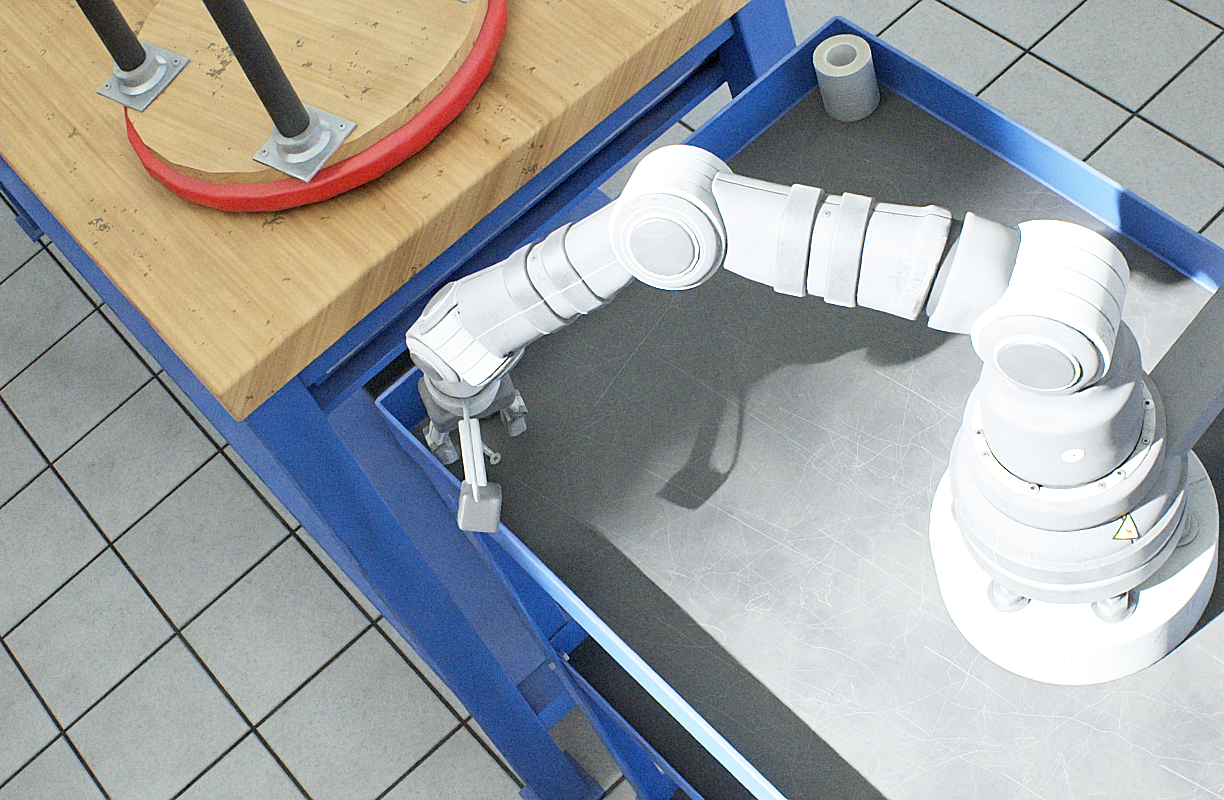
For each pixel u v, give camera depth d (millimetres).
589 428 1222
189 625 2288
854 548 1118
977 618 1018
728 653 1100
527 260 932
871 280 867
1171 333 1144
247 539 2341
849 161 1295
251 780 2135
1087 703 1020
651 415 1215
